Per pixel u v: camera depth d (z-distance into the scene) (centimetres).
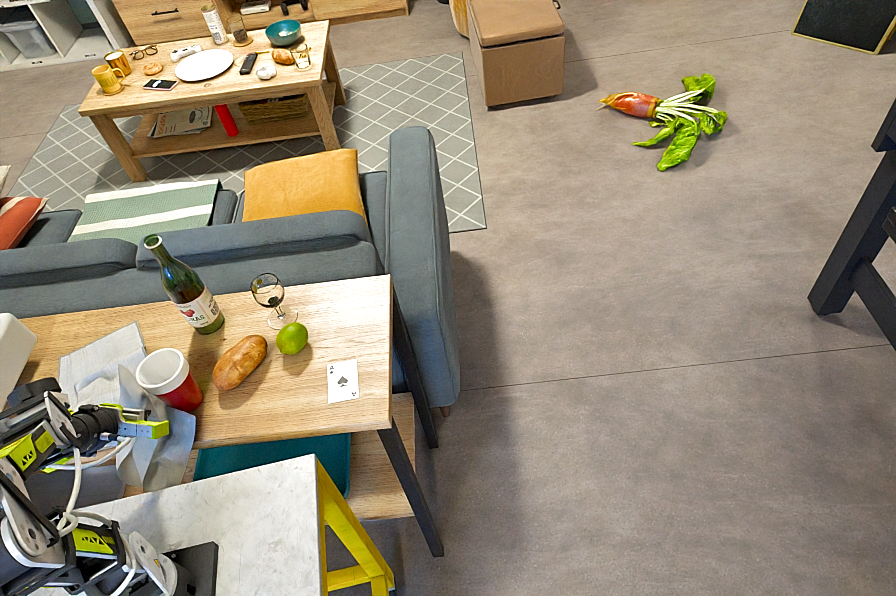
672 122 272.1
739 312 209.4
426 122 305.4
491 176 272.7
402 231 168.1
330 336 121.2
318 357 118.2
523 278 231.0
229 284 139.9
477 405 197.7
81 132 337.6
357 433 160.1
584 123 290.2
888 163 160.3
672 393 192.4
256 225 145.4
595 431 187.0
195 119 303.3
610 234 240.7
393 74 339.7
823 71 294.1
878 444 174.5
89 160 318.4
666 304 215.2
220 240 144.3
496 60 284.5
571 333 211.9
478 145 288.8
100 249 146.8
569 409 192.9
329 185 190.6
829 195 240.4
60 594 93.8
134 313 131.8
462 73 331.7
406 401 164.6
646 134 279.1
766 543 161.0
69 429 81.9
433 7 389.0
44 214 221.7
